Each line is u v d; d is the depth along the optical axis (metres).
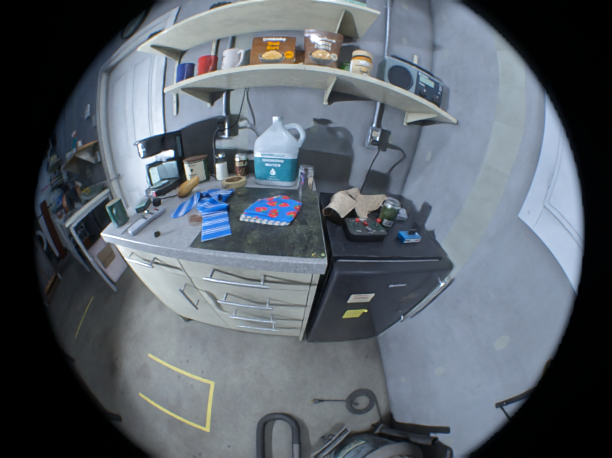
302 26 0.285
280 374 0.707
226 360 0.711
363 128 0.646
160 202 0.446
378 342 0.901
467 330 0.310
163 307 0.857
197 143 0.643
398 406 0.445
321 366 0.773
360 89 0.430
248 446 0.263
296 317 0.613
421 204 0.687
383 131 0.647
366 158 0.743
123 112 0.386
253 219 0.418
